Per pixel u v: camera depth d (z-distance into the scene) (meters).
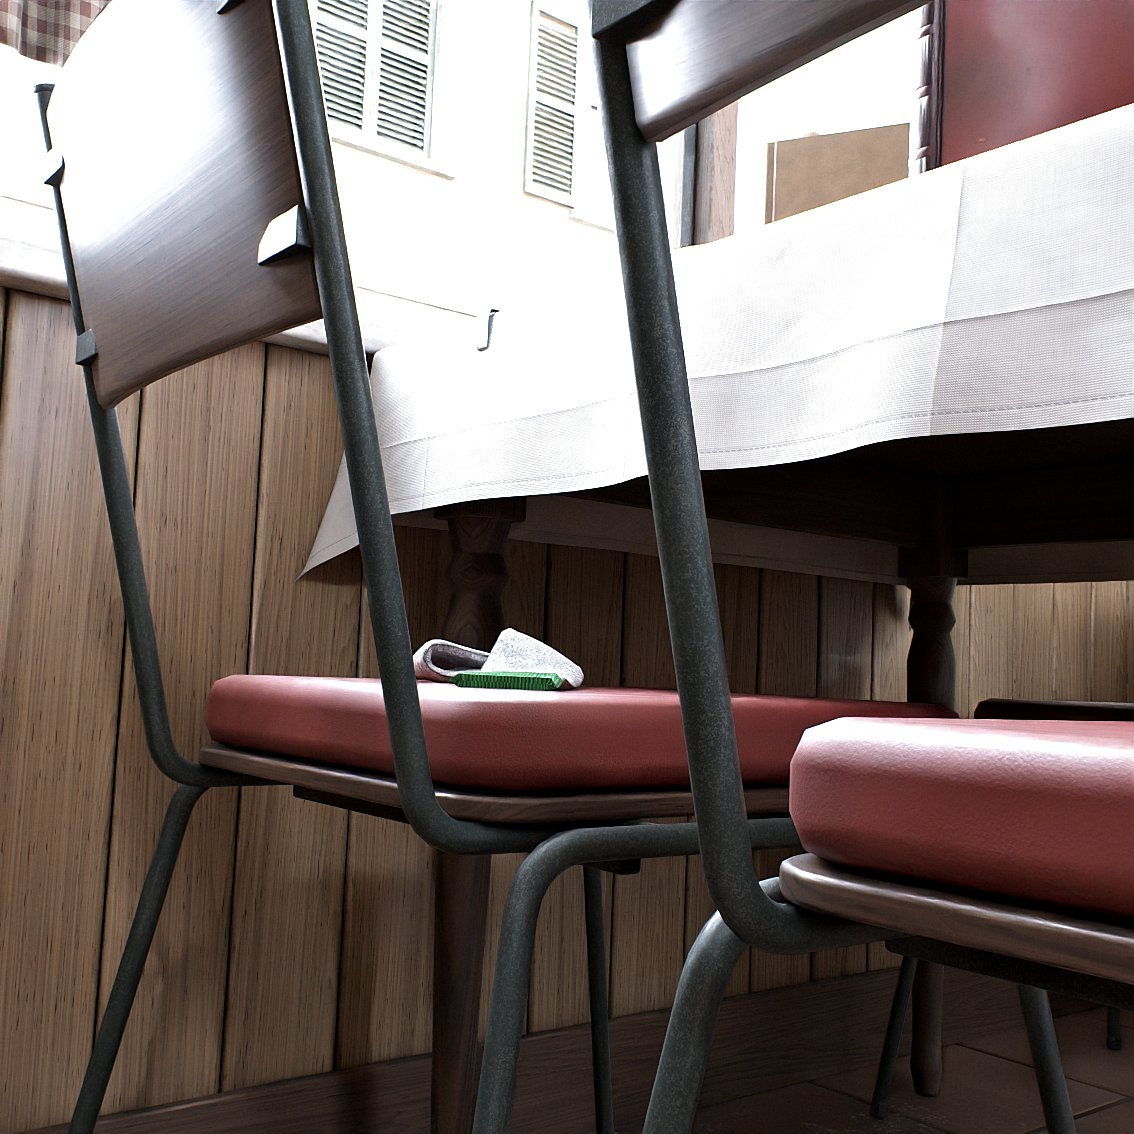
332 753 0.707
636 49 0.365
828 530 1.417
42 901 0.993
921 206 0.693
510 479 0.947
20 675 0.988
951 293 0.662
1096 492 1.388
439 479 1.024
